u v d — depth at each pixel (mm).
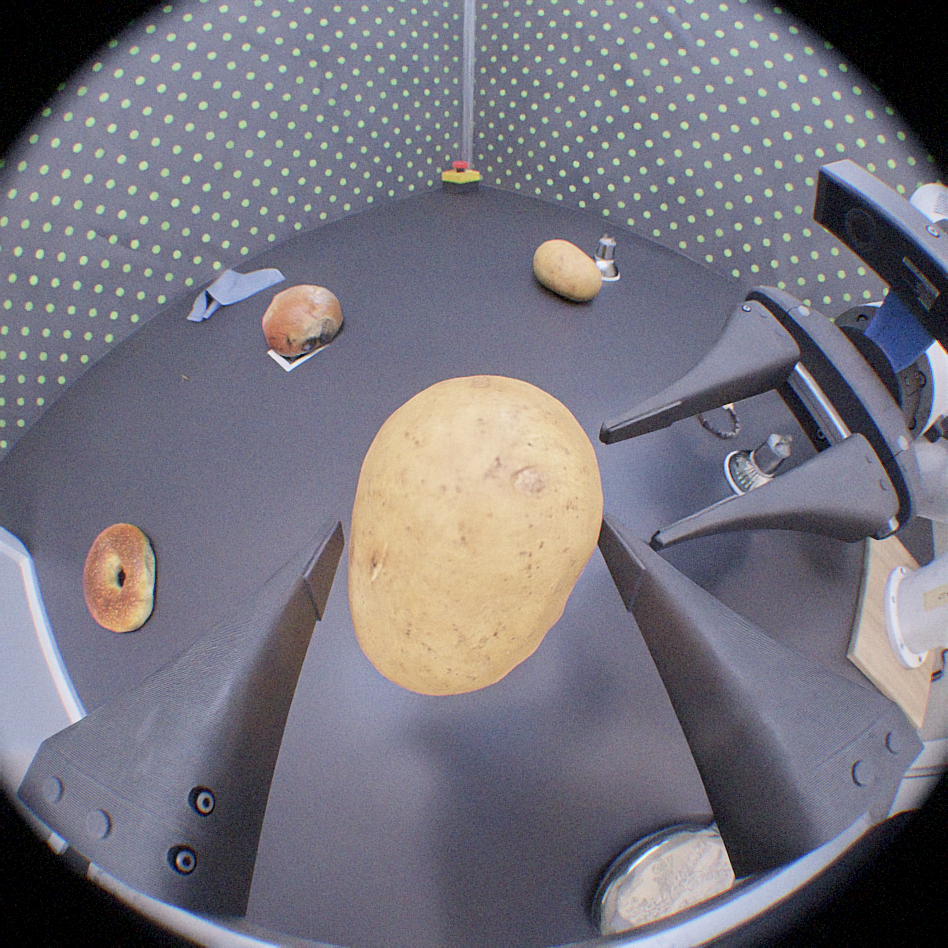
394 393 353
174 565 249
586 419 338
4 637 121
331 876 132
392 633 86
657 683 210
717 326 452
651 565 78
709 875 103
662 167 498
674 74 325
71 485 289
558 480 78
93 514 270
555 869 140
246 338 417
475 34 450
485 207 686
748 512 89
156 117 246
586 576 256
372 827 158
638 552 84
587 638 231
